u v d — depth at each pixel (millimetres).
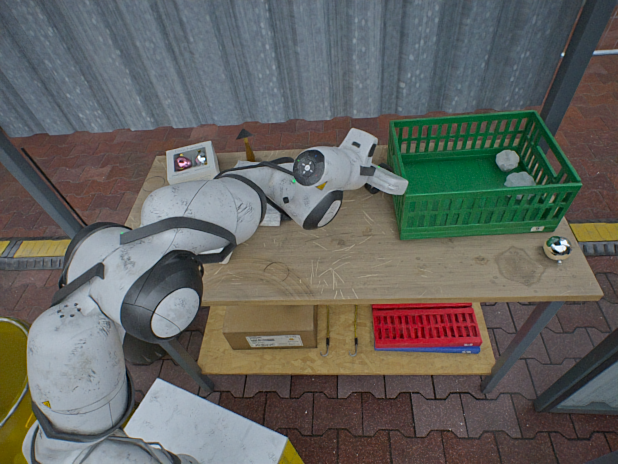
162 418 958
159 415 963
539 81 1149
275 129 2855
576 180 884
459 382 1600
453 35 1055
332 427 1531
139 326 450
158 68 1140
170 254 485
